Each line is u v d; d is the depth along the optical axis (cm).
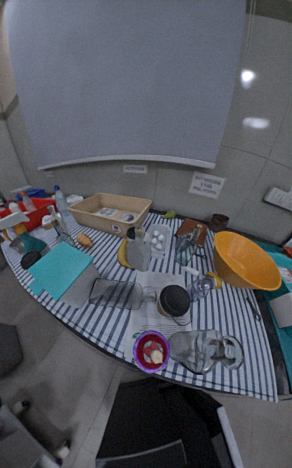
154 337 11.6
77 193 91.7
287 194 30.5
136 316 22.7
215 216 54.3
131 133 42.8
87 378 44.2
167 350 10.1
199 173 48.4
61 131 50.6
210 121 28.6
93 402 32.9
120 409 21.6
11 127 60.4
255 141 27.9
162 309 18.0
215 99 22.4
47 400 27.4
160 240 43.8
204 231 49.7
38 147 64.0
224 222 46.6
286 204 33.0
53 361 48.0
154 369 8.4
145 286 29.3
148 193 67.8
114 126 42.4
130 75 24.4
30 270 19.0
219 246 37.6
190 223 55.3
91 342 17.5
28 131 55.3
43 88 31.2
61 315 20.9
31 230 47.8
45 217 49.8
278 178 30.9
